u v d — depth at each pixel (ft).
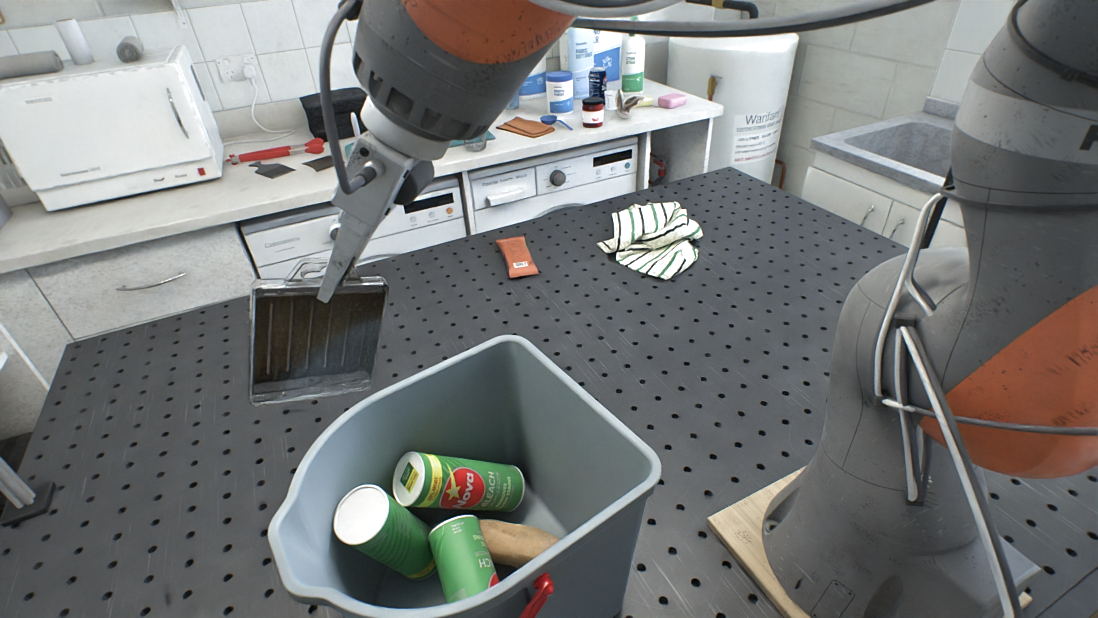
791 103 7.654
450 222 5.538
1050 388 1.310
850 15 0.908
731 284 4.204
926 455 1.691
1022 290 1.297
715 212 5.201
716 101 6.768
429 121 1.086
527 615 1.608
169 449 3.150
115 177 4.632
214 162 4.892
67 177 4.448
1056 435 1.340
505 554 2.336
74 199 4.587
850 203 5.354
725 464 2.857
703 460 2.886
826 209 5.631
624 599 2.324
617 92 5.691
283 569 1.605
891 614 2.022
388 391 2.199
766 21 0.955
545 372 2.300
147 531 2.715
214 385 3.582
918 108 6.105
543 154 5.750
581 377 3.455
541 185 5.825
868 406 1.873
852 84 6.743
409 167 1.192
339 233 1.297
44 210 4.693
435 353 3.726
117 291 4.515
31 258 4.053
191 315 4.267
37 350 4.487
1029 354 1.316
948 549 1.853
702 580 2.371
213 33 5.544
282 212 4.924
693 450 2.943
